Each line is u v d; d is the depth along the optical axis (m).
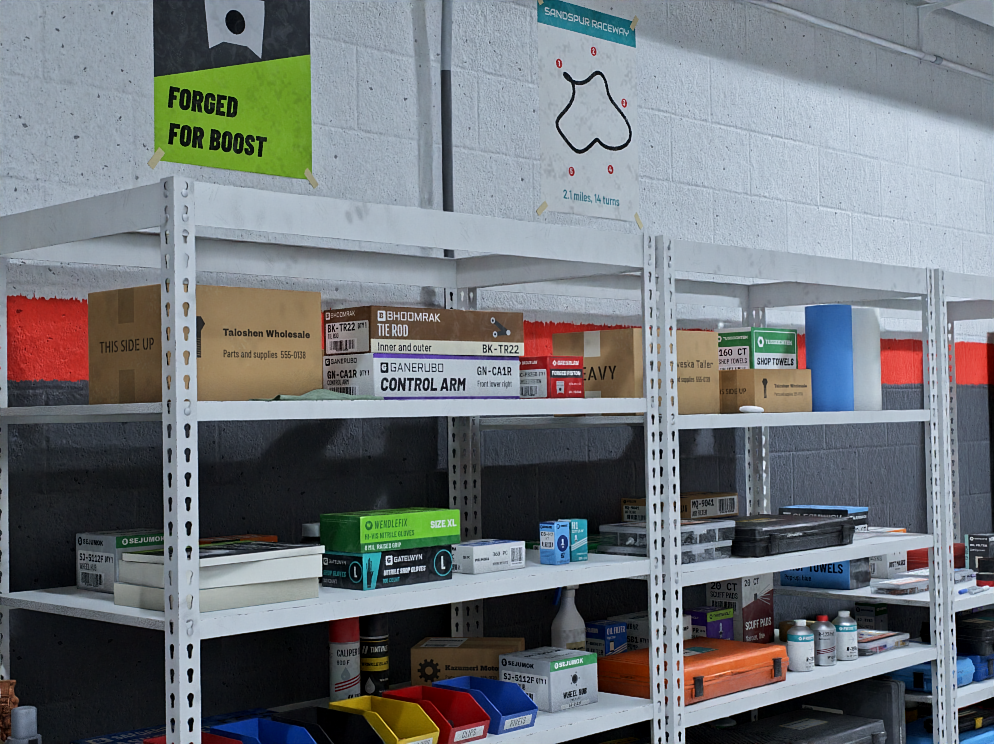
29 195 2.879
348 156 3.469
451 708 2.899
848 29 5.074
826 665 3.766
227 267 3.119
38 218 2.609
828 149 5.005
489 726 2.871
